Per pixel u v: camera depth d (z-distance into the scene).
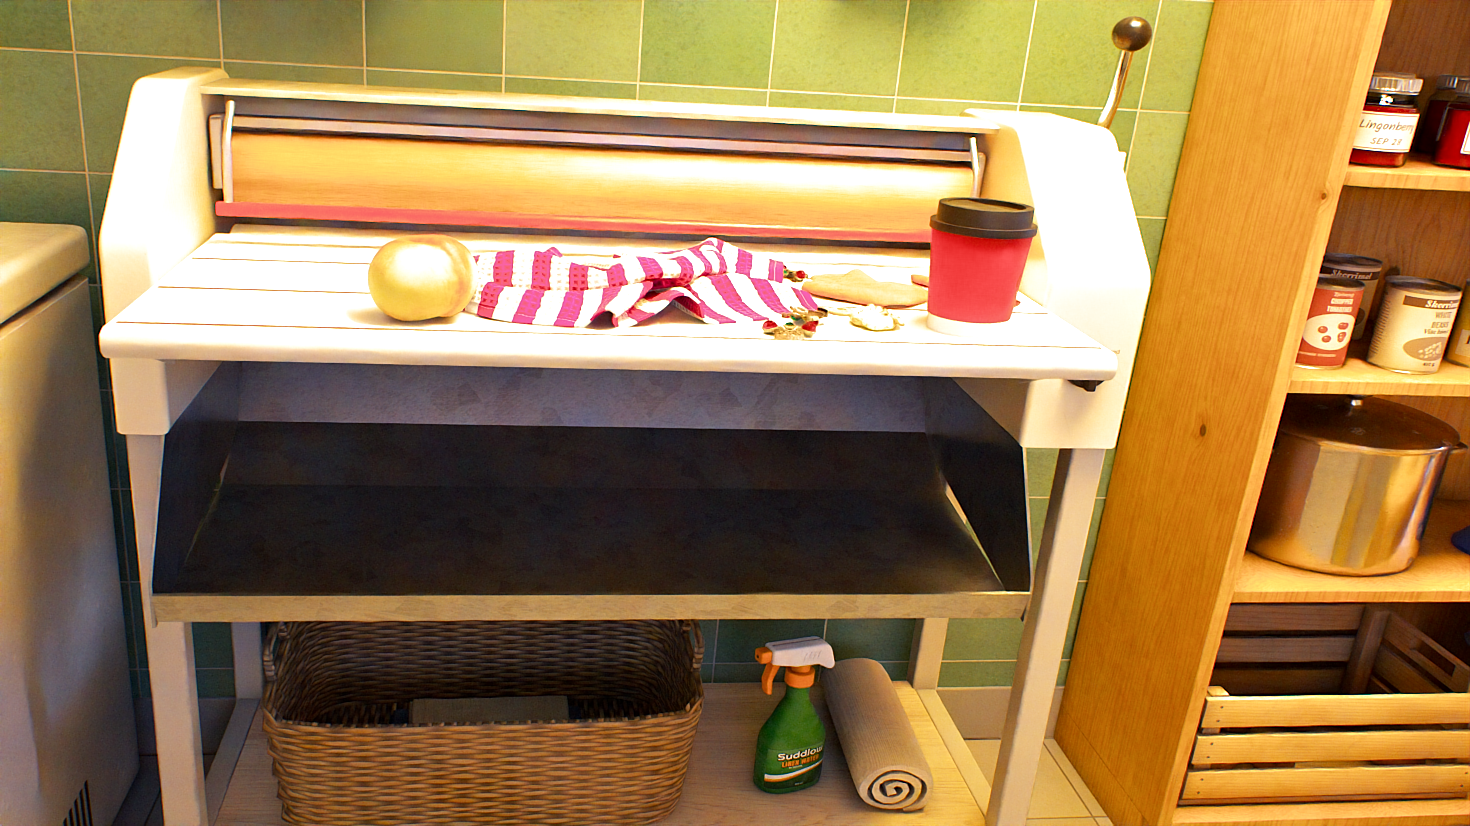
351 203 1.328
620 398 1.571
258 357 0.992
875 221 1.402
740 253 1.289
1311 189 1.372
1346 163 1.341
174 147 1.181
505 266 1.127
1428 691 1.824
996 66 1.584
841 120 1.354
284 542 1.322
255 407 1.507
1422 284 1.518
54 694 1.376
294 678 1.560
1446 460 1.590
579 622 1.707
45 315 1.322
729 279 1.158
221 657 1.767
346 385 1.527
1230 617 1.903
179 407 1.222
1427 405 1.833
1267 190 1.453
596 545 1.363
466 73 1.510
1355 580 1.601
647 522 1.416
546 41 1.507
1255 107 1.481
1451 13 1.614
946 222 1.084
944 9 1.550
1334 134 1.336
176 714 1.315
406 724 1.384
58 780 1.396
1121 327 1.268
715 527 1.418
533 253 1.131
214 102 1.328
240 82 1.326
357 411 1.523
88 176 1.502
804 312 1.124
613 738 1.426
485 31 1.495
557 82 1.527
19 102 1.462
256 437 1.484
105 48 1.451
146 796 1.713
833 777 1.616
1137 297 1.257
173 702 1.309
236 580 1.251
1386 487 1.559
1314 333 1.482
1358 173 1.360
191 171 1.243
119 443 1.631
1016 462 1.321
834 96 1.574
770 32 1.535
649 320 1.095
